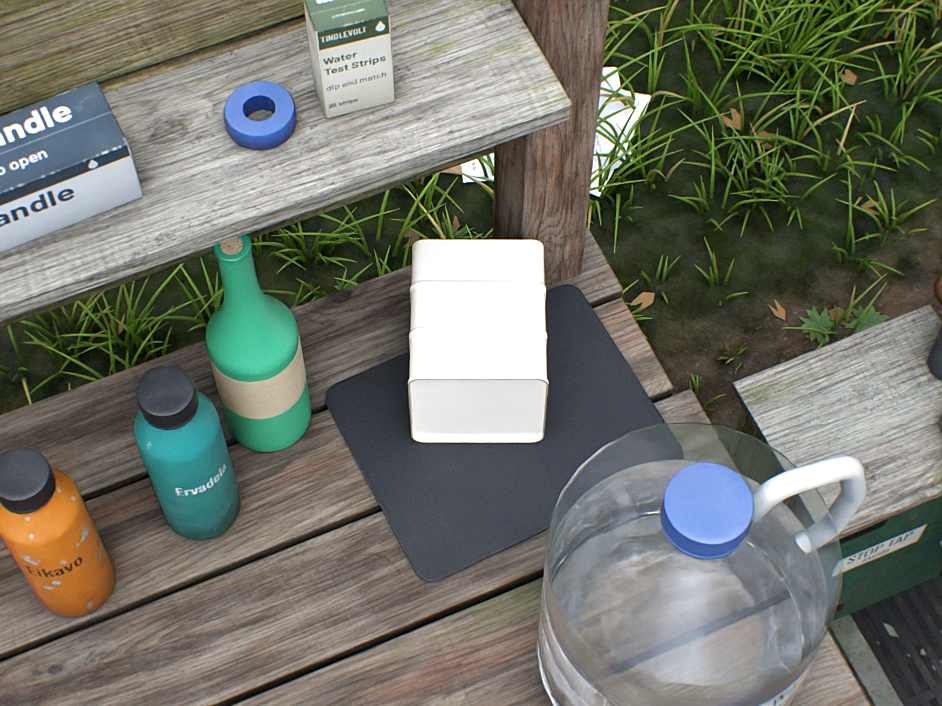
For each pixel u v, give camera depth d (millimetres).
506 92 1305
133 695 1494
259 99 1286
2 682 1500
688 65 2747
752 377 1953
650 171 2687
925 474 1890
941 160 2762
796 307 2624
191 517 1518
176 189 1261
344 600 1537
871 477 1889
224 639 1519
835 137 2787
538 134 1473
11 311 1223
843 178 2745
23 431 1624
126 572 1552
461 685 1497
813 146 2778
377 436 1617
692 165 2760
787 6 2730
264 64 1320
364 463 1603
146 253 1234
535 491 1588
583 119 1483
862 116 2808
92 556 1462
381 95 1289
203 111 1297
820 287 2642
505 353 1519
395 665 1506
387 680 1499
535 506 1580
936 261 2665
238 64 1320
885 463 1897
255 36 1337
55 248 1235
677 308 2624
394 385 1645
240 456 1610
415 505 1581
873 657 2339
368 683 1498
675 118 2808
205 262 2669
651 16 2918
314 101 1302
